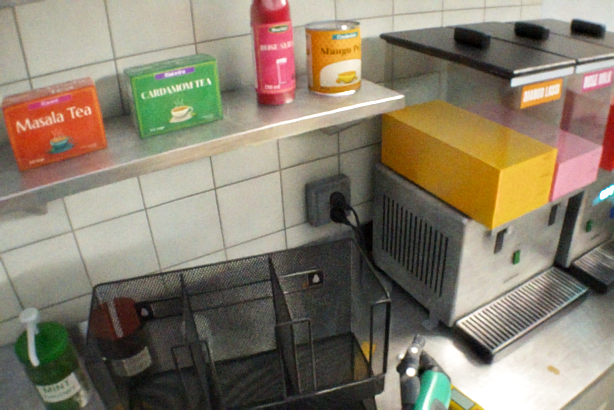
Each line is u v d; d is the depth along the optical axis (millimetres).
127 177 669
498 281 1051
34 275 876
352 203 1226
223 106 849
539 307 1038
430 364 764
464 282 978
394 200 1085
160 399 818
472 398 883
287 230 1157
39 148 654
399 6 1056
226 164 1004
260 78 817
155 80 707
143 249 983
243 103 857
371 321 649
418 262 1067
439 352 994
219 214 1044
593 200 1109
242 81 946
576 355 952
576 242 1149
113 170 654
